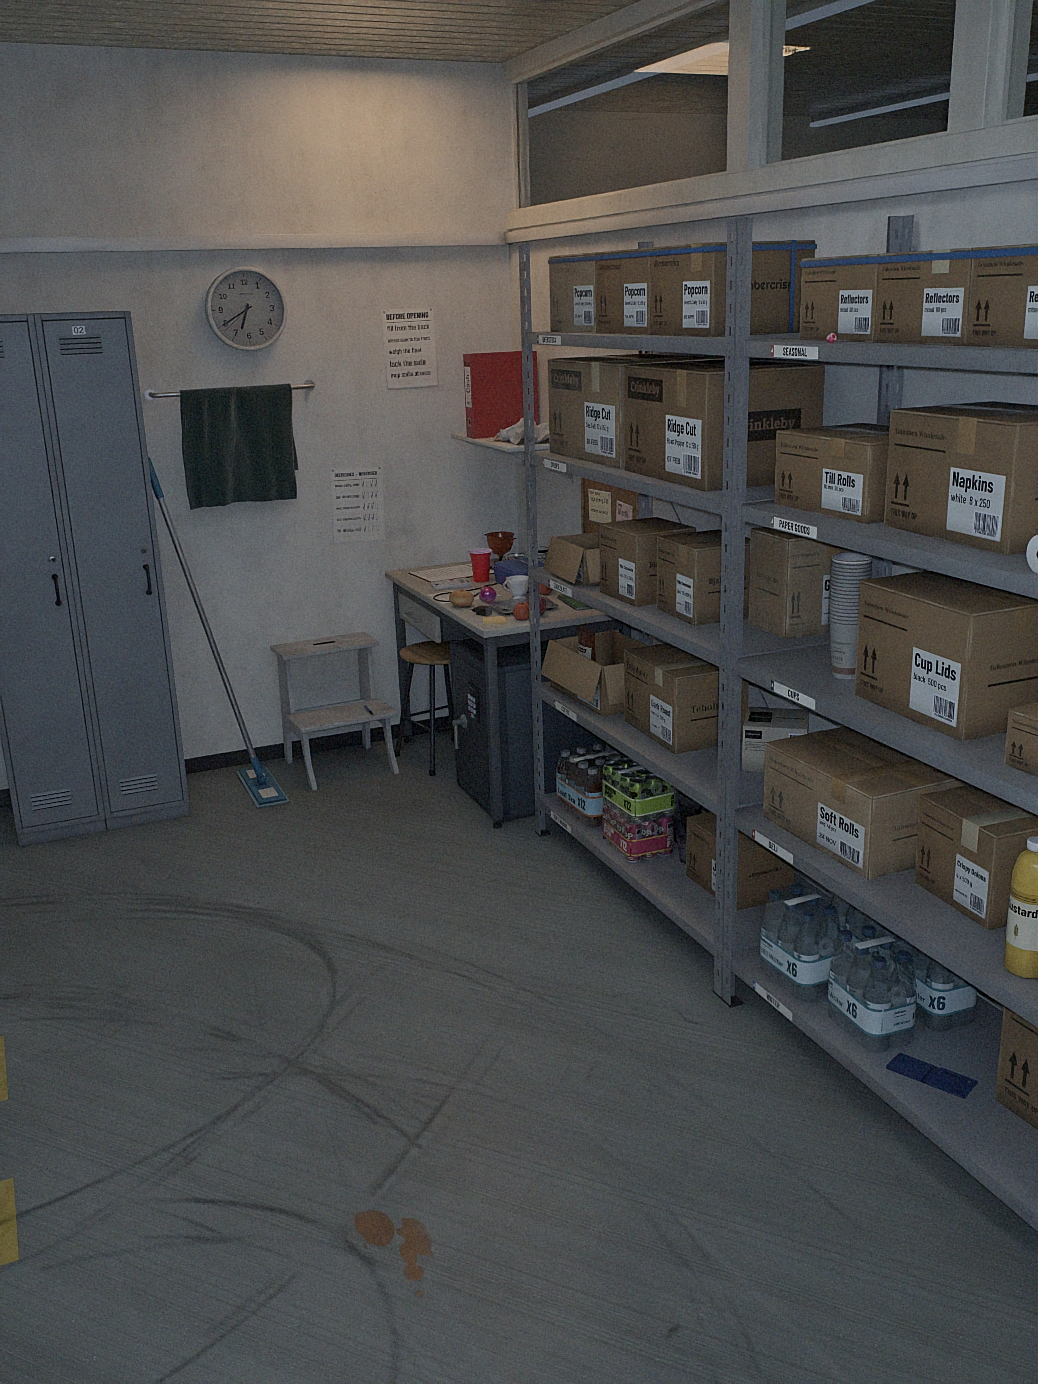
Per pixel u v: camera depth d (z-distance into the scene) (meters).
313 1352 2.273
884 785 2.782
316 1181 2.711
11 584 4.190
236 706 4.767
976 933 2.543
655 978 3.460
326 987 3.470
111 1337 2.322
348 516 5.063
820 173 3.190
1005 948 2.402
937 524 2.464
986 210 2.715
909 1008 2.845
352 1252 2.506
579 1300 2.369
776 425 3.151
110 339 4.112
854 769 2.879
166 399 4.670
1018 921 2.350
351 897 3.985
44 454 4.125
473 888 4.018
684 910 3.537
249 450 4.771
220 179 4.544
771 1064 3.063
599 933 3.711
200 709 5.033
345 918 3.851
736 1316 2.321
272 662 5.101
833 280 2.630
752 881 3.516
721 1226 2.543
